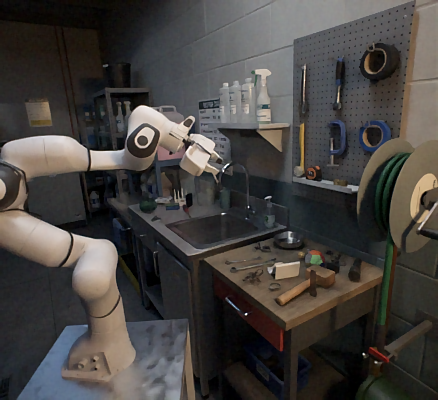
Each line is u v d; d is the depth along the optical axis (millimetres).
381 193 877
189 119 989
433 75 993
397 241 861
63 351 1049
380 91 1124
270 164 1773
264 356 1676
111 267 863
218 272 1324
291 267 1217
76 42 4617
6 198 750
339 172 1345
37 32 4354
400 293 1225
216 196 2357
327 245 1512
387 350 1003
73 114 4800
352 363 1506
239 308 1268
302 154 1494
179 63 2525
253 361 1549
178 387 888
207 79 2194
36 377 948
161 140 968
